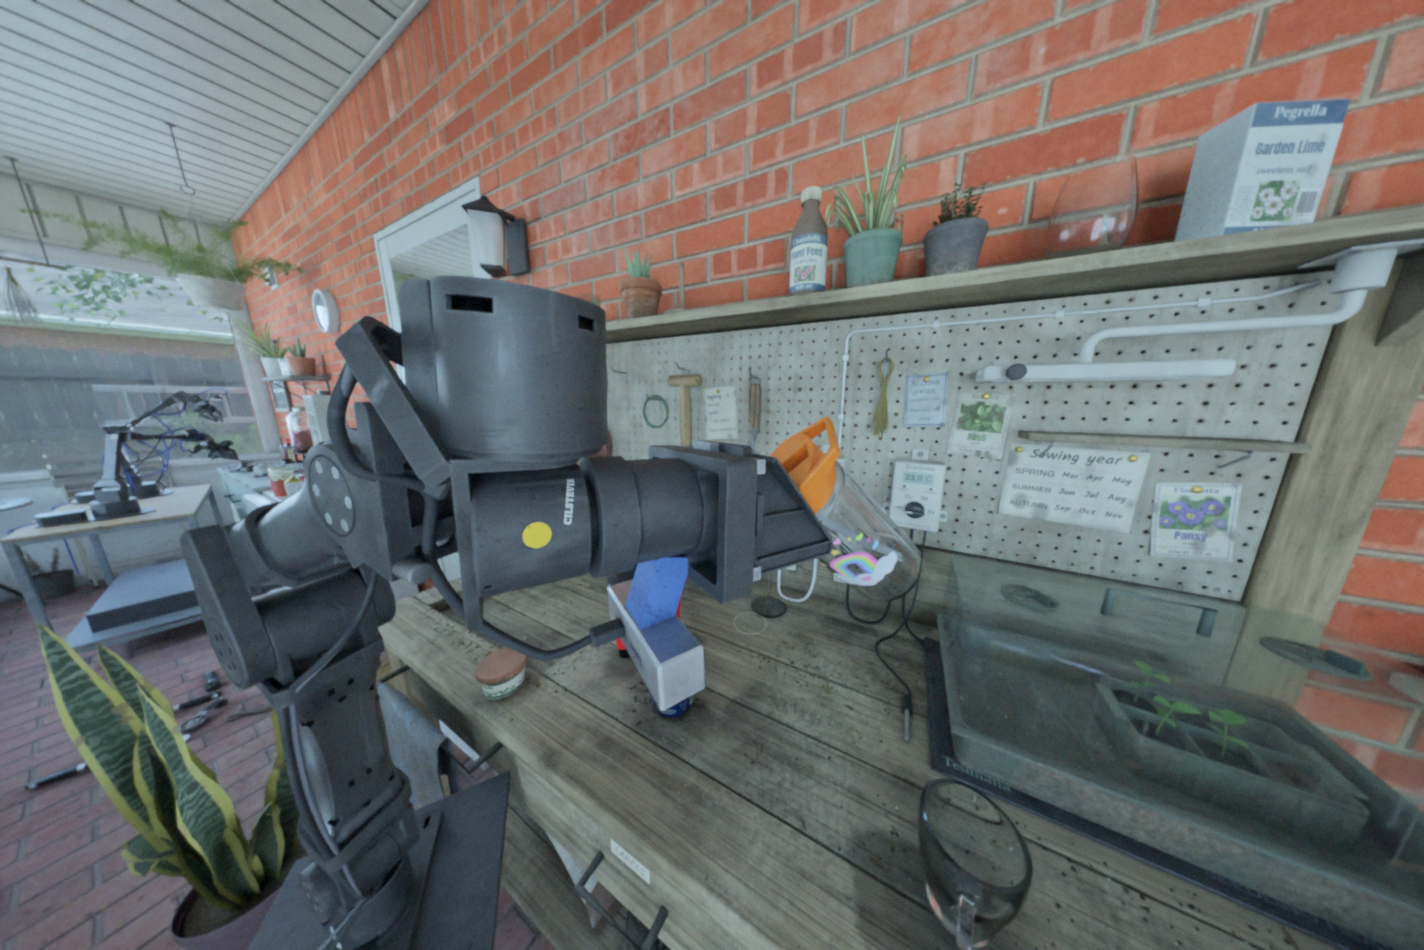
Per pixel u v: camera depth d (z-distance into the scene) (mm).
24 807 1125
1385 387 411
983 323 588
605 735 468
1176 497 514
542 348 118
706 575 184
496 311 111
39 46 1343
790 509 215
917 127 614
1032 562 612
